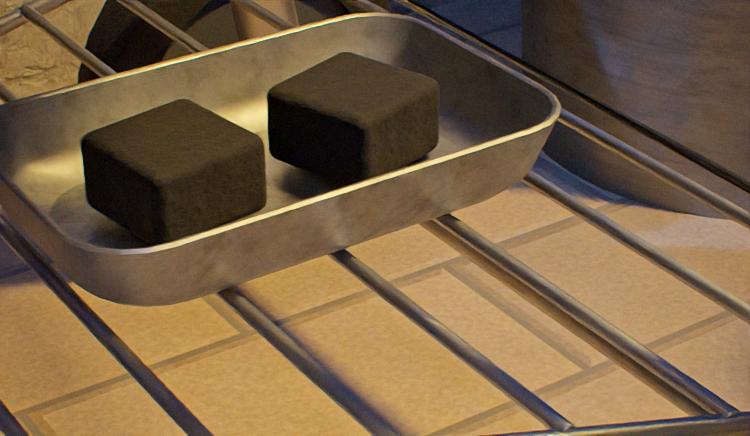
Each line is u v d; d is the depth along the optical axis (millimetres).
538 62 790
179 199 358
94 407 622
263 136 419
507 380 327
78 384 636
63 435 607
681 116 727
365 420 317
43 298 691
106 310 683
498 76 408
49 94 396
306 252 358
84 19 848
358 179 385
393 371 643
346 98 387
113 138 369
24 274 709
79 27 848
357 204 357
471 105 417
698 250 724
